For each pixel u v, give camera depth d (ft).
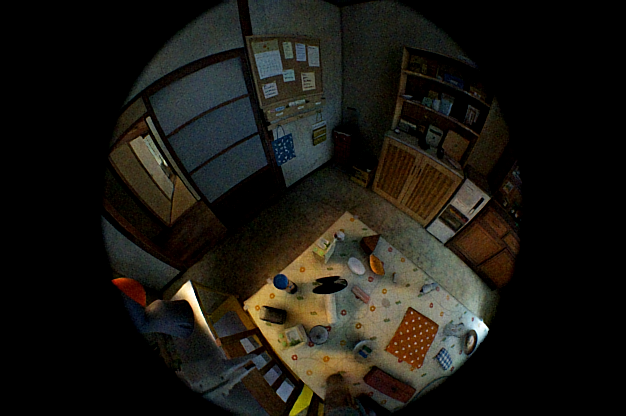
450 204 3.011
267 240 4.840
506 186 1.473
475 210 2.252
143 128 4.572
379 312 1.421
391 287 1.613
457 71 1.374
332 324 1.414
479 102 1.255
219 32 1.250
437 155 2.912
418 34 1.438
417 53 1.888
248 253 4.530
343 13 2.229
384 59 2.908
